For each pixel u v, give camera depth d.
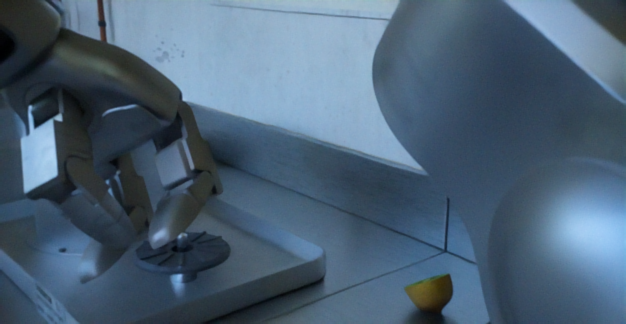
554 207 0.090
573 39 0.093
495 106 0.105
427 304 0.729
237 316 0.740
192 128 0.416
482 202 0.113
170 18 1.421
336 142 1.074
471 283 0.825
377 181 0.997
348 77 1.027
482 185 0.112
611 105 0.089
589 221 0.085
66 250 0.890
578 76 0.093
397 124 0.123
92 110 0.391
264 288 0.764
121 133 0.405
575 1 0.094
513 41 0.098
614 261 0.082
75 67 0.376
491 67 0.102
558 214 0.089
